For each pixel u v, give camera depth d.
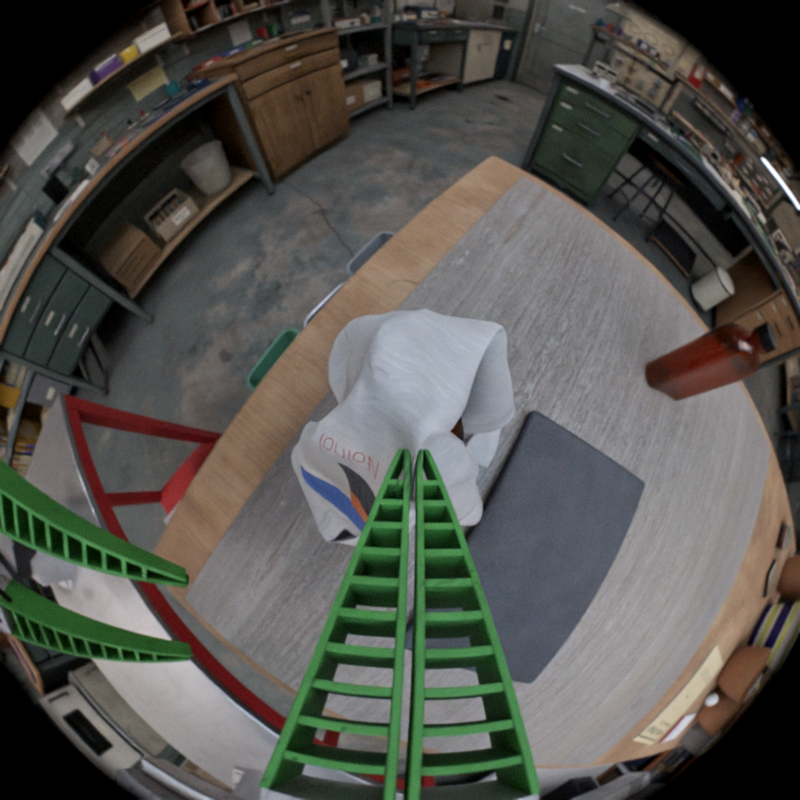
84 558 0.056
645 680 0.216
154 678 0.217
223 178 1.151
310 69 0.814
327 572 0.285
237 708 0.218
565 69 0.588
